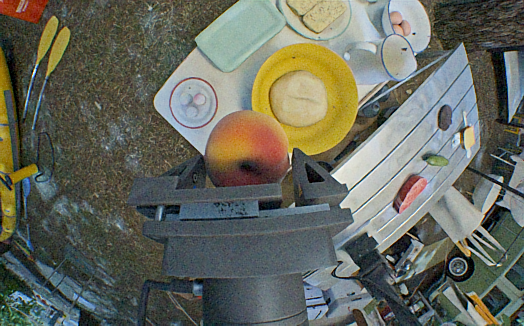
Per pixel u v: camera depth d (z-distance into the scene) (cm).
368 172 43.4
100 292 180.1
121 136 101.6
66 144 94.3
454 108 38.6
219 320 5.5
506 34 41.1
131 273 159.4
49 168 97.8
